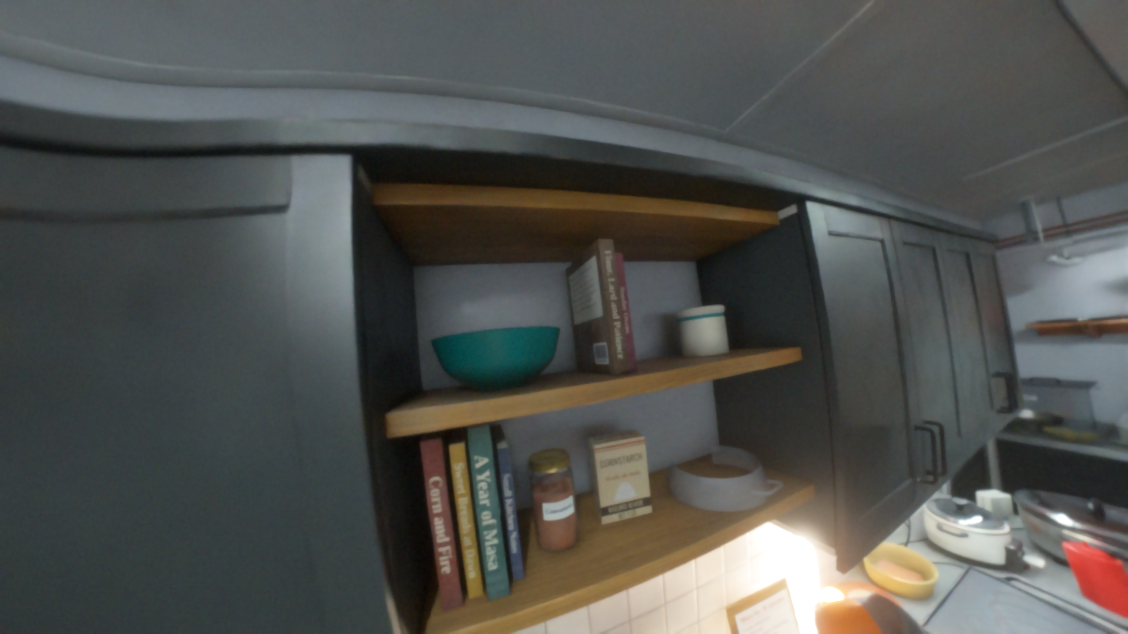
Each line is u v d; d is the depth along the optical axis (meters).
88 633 0.196
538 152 0.345
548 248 0.595
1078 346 1.602
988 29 0.531
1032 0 0.495
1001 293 0.982
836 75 0.653
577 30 0.539
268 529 0.243
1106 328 1.525
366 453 0.272
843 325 0.524
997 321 0.943
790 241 0.563
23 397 0.197
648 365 0.583
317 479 0.256
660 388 0.448
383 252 0.391
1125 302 1.491
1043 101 0.754
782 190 0.487
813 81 0.677
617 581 0.398
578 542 0.489
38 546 0.192
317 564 0.248
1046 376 1.707
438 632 0.327
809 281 0.535
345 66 0.540
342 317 0.277
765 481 0.592
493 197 0.396
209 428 0.237
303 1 0.408
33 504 0.193
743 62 0.627
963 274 0.838
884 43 0.554
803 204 0.529
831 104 0.759
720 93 0.725
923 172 1.156
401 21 0.476
